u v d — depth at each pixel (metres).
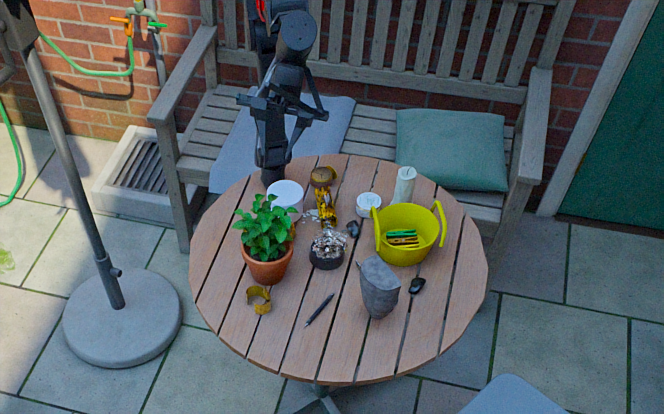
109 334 2.234
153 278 2.375
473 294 1.425
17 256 2.547
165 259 2.498
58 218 2.646
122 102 2.688
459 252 1.490
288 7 1.093
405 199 1.514
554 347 2.197
